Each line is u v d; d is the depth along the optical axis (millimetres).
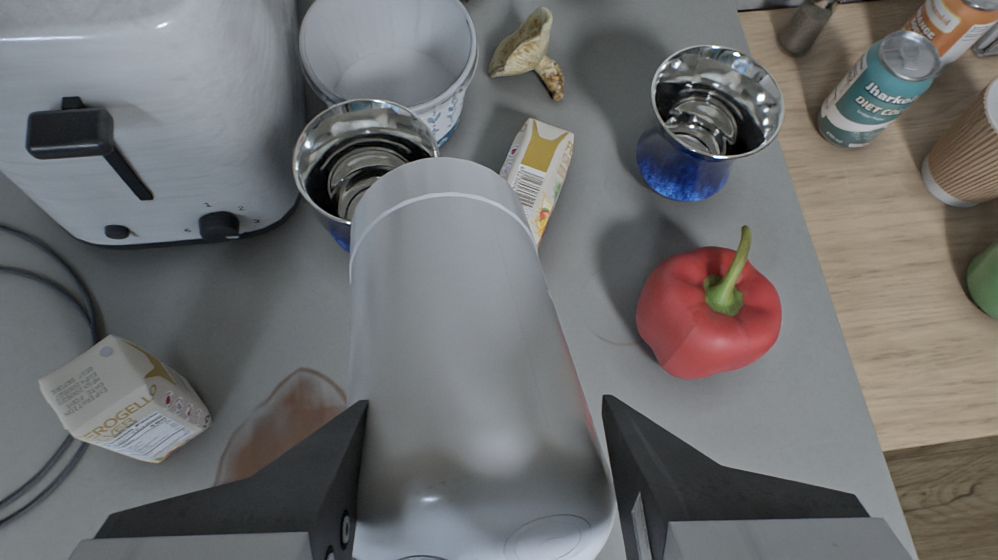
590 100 525
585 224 487
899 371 635
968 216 698
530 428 155
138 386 327
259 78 360
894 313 655
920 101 746
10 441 410
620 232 487
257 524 119
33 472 405
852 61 759
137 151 351
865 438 446
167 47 302
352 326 211
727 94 454
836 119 685
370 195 251
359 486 158
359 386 183
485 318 183
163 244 444
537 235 437
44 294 443
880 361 637
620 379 449
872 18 782
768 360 460
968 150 637
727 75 446
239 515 121
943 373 637
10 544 391
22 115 316
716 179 460
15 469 405
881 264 673
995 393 633
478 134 507
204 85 325
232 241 464
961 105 747
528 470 150
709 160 420
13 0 289
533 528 158
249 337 442
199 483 409
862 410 453
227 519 120
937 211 698
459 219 221
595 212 491
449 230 215
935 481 1350
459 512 150
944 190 689
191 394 390
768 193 506
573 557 170
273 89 385
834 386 457
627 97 528
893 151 720
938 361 641
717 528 115
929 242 685
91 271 450
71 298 440
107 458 411
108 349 332
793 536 113
